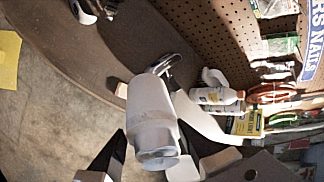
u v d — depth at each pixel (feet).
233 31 1.041
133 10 0.900
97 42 0.675
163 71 0.948
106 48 0.720
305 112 1.812
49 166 1.271
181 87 1.207
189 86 1.302
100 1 0.690
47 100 1.862
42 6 0.367
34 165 0.871
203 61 1.595
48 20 0.416
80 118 2.495
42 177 0.879
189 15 1.060
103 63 0.697
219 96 1.029
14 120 0.861
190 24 1.148
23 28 0.278
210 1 0.871
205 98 1.135
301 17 0.584
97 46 0.674
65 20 0.508
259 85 1.468
